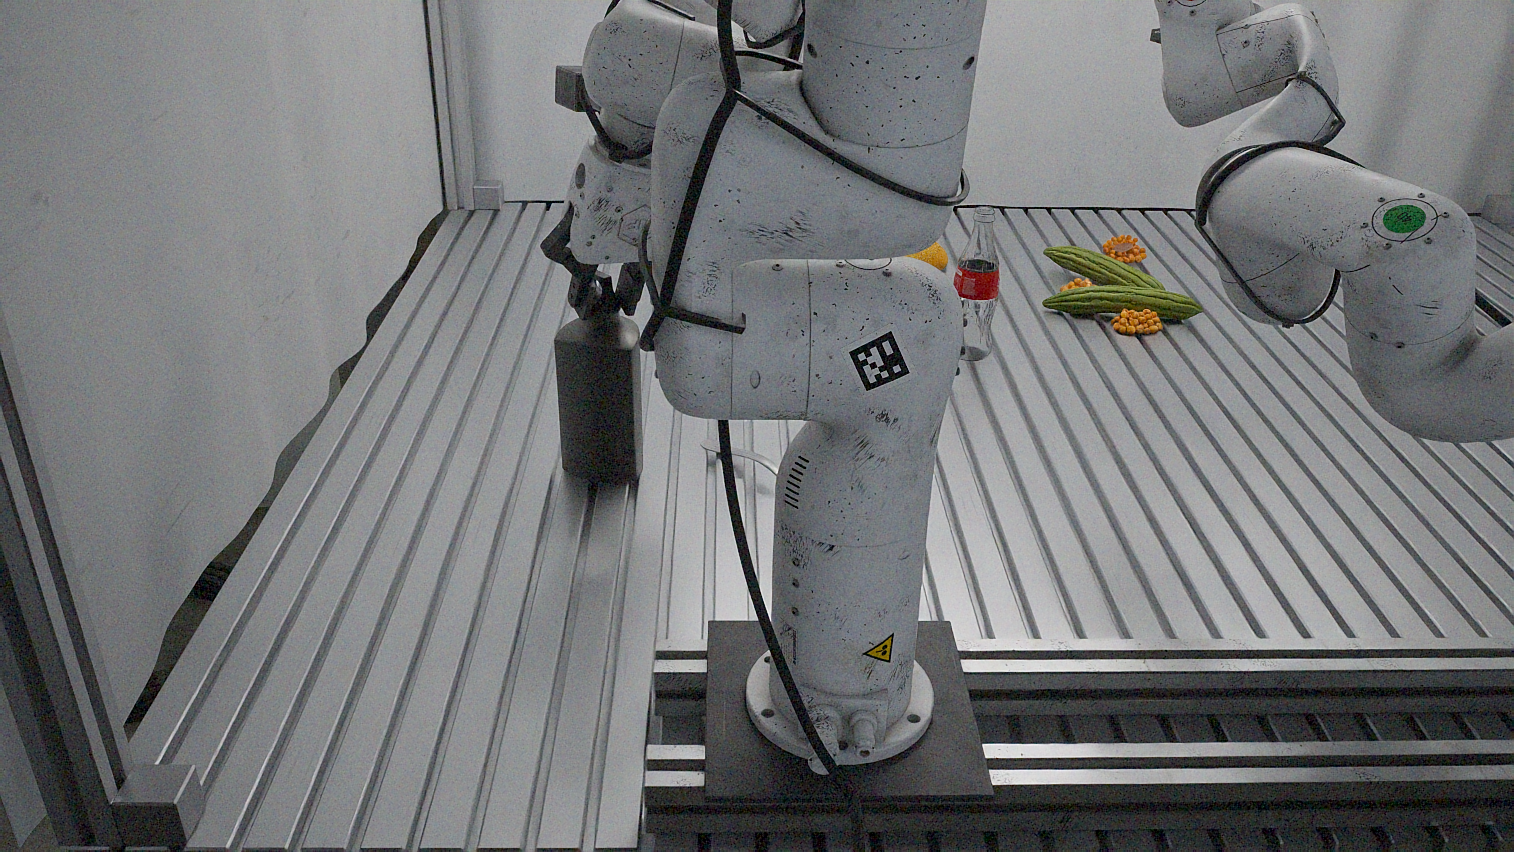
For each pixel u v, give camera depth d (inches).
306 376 49.61
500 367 54.98
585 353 44.05
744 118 23.51
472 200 73.50
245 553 41.85
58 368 31.20
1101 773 31.29
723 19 23.05
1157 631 39.12
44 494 26.94
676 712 35.06
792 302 26.38
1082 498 46.16
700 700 34.91
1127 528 44.40
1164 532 44.26
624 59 33.39
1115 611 40.45
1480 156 75.79
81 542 32.23
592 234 40.33
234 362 42.34
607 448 45.74
